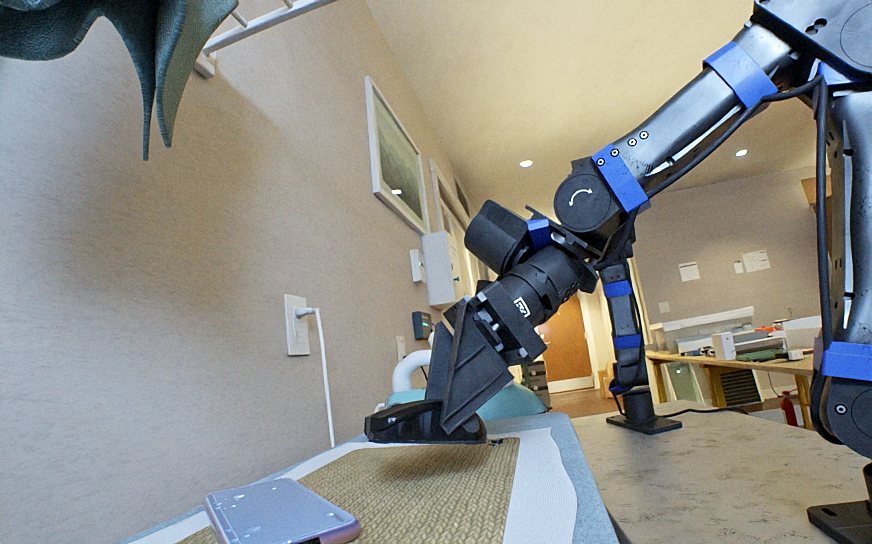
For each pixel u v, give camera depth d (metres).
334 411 0.824
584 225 0.365
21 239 0.317
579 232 0.369
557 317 7.626
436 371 0.379
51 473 0.305
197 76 0.579
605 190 0.356
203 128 0.581
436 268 1.774
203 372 0.507
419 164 2.000
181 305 0.492
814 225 3.946
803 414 2.416
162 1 0.254
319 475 0.375
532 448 0.394
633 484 0.465
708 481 0.424
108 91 0.424
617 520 0.377
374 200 1.310
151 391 0.423
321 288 0.875
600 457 0.604
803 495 0.340
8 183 0.312
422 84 2.208
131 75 0.458
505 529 0.215
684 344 2.105
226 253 0.596
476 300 0.329
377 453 0.455
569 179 0.377
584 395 6.598
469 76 2.185
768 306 3.937
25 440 0.292
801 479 0.373
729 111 0.299
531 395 0.672
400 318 1.356
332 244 0.964
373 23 1.665
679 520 0.350
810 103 0.303
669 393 4.053
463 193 3.610
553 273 0.372
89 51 0.403
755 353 1.344
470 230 0.429
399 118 1.827
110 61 0.429
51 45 0.232
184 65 0.337
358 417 0.923
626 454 0.593
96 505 0.335
